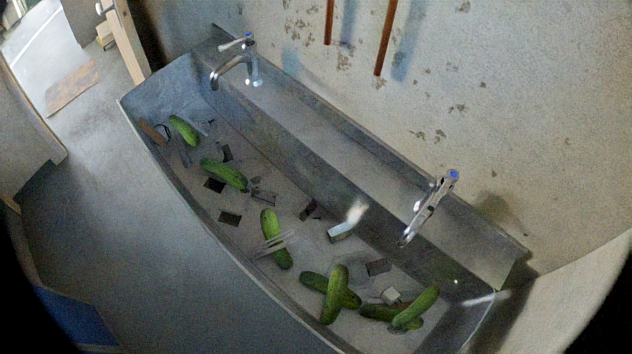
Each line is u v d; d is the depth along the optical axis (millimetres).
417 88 526
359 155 717
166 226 1375
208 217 778
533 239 495
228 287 1224
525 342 367
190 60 937
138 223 1359
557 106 337
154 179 1532
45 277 997
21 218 1172
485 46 382
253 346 1052
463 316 547
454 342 476
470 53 408
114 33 1353
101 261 1179
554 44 296
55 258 1100
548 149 382
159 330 1022
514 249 536
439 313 638
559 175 384
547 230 454
